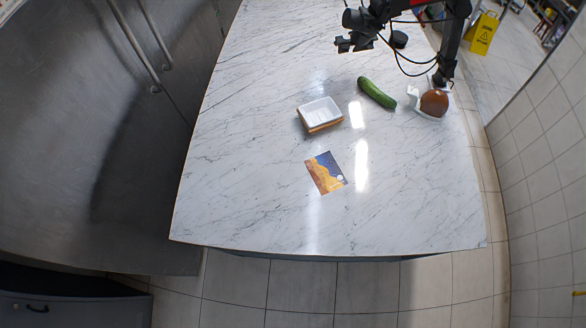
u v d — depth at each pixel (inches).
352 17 21.67
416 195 25.19
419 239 23.02
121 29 21.52
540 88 38.72
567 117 30.15
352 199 25.48
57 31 12.83
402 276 50.18
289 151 28.35
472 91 74.35
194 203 26.06
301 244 23.71
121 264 24.46
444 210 24.14
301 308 48.72
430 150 27.56
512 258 46.54
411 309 46.31
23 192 11.62
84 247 18.59
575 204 27.06
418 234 23.26
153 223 32.61
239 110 31.37
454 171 26.12
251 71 34.54
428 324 43.96
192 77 42.37
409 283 49.23
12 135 10.35
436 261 50.79
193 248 46.75
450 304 45.35
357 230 24.00
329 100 29.24
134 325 39.54
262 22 40.56
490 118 68.71
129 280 51.59
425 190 25.36
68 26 13.92
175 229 24.79
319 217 24.84
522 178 47.48
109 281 47.73
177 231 24.68
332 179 26.57
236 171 27.55
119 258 24.23
